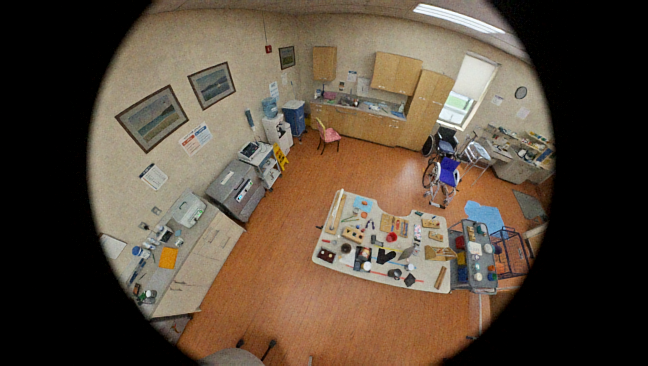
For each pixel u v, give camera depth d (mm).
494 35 927
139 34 534
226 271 1619
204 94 1401
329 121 3540
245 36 1595
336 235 1402
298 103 3131
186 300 985
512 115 1890
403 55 2327
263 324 1198
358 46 2531
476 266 878
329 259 1219
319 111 3429
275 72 2548
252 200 2140
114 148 637
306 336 1132
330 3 1503
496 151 2263
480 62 1740
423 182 2680
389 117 2850
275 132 2645
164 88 932
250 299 1402
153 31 622
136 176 862
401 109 2932
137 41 547
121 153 702
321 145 3532
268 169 2423
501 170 2525
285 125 3101
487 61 1629
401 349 930
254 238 2013
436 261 1116
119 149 681
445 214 2184
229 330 1076
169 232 1089
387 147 3494
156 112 938
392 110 3043
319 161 3161
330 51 2546
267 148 2290
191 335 906
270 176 2716
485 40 1305
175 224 1219
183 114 1224
